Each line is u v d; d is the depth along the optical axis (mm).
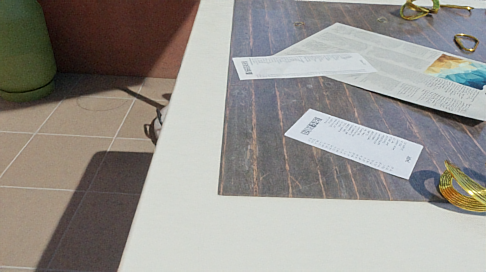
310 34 693
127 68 2128
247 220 342
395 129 462
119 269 299
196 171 391
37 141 1656
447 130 465
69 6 1948
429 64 612
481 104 518
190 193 366
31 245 1232
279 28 710
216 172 391
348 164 406
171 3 1924
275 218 345
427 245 329
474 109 506
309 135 443
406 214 356
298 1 844
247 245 320
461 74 588
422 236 336
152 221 336
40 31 1793
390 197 369
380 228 342
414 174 398
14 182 1453
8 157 1565
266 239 326
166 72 2134
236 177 382
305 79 554
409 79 566
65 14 1971
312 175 389
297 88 532
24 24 1711
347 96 520
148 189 367
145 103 1938
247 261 308
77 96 1962
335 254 317
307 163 404
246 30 695
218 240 323
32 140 1660
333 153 419
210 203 356
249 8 792
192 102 496
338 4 840
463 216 358
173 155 409
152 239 321
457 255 322
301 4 828
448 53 651
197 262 305
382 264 311
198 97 507
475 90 549
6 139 1658
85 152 1612
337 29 717
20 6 1693
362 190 375
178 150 417
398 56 631
